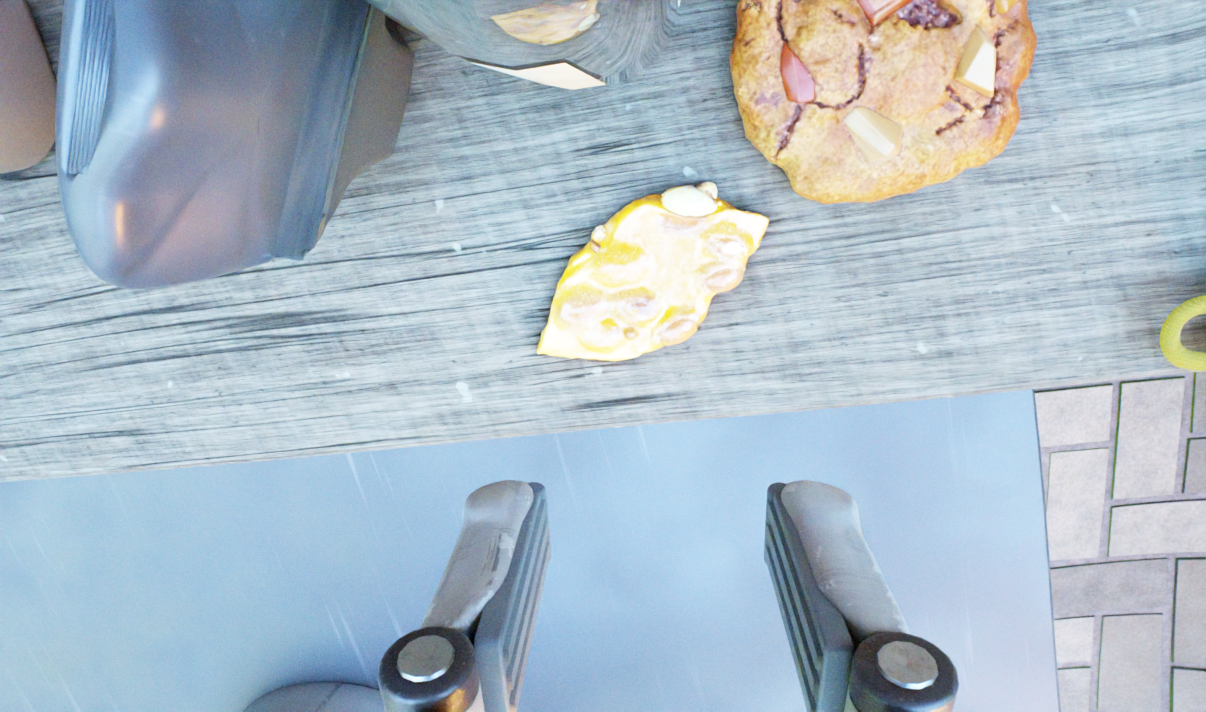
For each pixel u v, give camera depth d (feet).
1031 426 0.952
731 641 1.114
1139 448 3.537
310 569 1.183
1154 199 0.740
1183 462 3.542
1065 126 0.732
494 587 0.325
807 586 0.319
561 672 1.176
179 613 1.255
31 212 0.926
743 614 1.097
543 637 1.160
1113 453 3.579
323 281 0.897
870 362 0.834
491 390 0.910
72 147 0.440
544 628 1.155
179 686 1.311
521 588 0.335
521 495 0.385
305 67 0.561
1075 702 4.018
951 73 0.667
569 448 1.055
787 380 0.854
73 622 1.304
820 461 1.008
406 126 0.826
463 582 0.330
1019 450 0.964
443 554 1.139
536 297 0.865
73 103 0.434
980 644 1.059
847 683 0.294
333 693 1.220
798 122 0.706
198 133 0.461
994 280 0.788
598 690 1.176
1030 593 1.024
